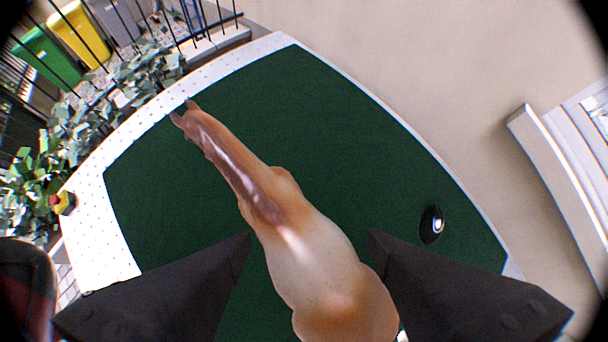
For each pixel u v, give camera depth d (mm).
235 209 473
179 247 421
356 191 518
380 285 77
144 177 474
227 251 74
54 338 116
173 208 454
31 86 886
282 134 560
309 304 72
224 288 63
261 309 392
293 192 101
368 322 66
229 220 461
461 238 492
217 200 476
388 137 593
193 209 460
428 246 477
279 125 570
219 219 460
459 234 496
